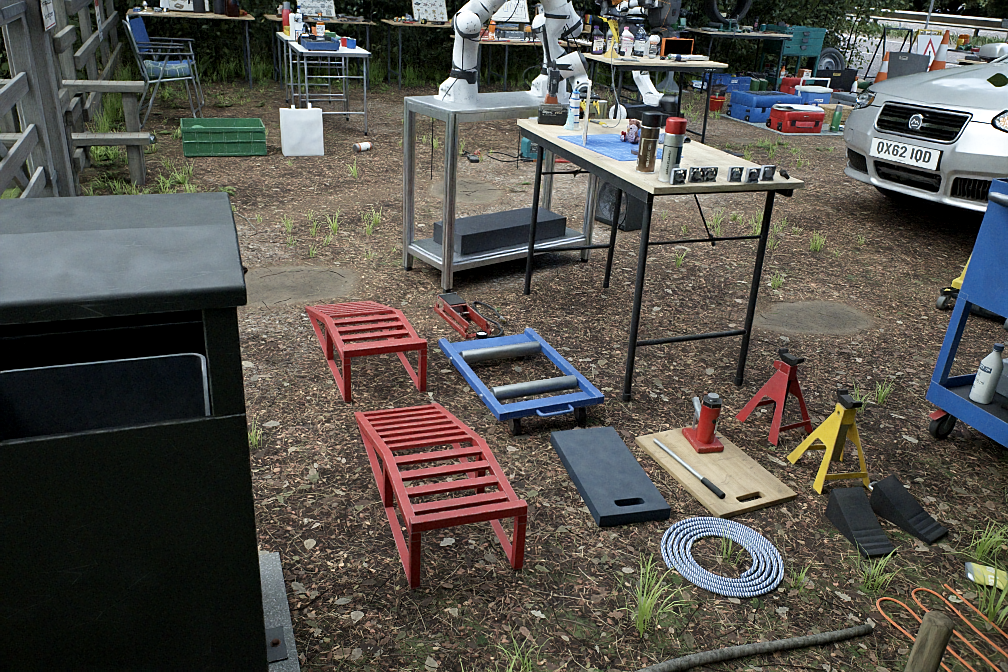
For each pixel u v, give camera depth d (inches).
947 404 107.74
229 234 49.39
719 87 410.87
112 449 47.54
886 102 200.95
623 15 318.40
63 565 49.55
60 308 42.61
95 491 48.26
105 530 49.57
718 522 90.70
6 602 49.24
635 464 98.46
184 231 48.91
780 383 108.28
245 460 50.98
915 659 49.64
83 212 50.59
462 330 133.27
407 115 146.66
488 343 123.83
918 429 113.89
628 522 90.05
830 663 73.13
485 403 106.77
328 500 90.68
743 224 205.13
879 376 128.85
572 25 151.27
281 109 239.21
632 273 166.53
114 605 52.02
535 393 110.05
